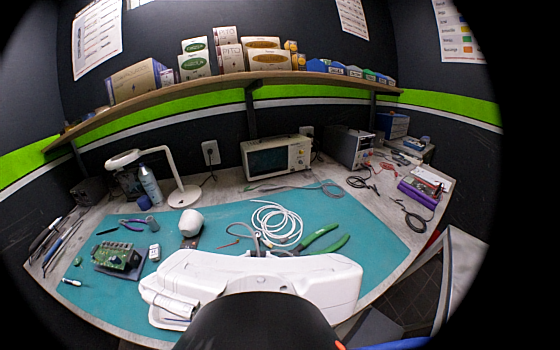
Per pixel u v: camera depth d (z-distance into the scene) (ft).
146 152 1.311
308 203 1.265
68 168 1.457
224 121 2.042
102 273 0.575
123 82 0.950
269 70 1.143
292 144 1.676
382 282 0.378
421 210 0.628
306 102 2.085
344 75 1.238
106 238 0.949
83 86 1.295
